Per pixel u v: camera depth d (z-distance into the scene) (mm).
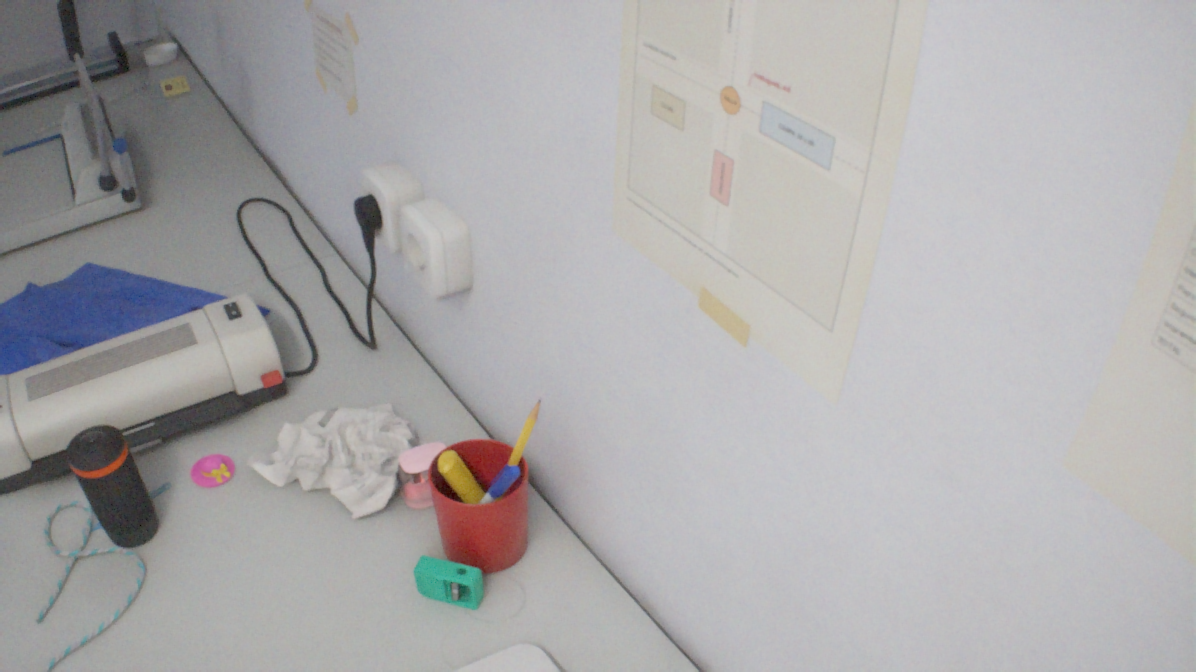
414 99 840
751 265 506
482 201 785
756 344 528
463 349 952
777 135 450
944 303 395
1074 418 350
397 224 902
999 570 413
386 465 866
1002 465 394
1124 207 298
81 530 806
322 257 1220
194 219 1308
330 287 1151
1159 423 311
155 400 888
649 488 704
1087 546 360
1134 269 303
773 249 485
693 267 554
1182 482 307
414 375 1021
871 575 504
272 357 941
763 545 593
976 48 330
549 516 857
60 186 1313
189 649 708
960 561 436
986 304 374
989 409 391
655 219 570
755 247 497
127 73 1886
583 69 580
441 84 776
